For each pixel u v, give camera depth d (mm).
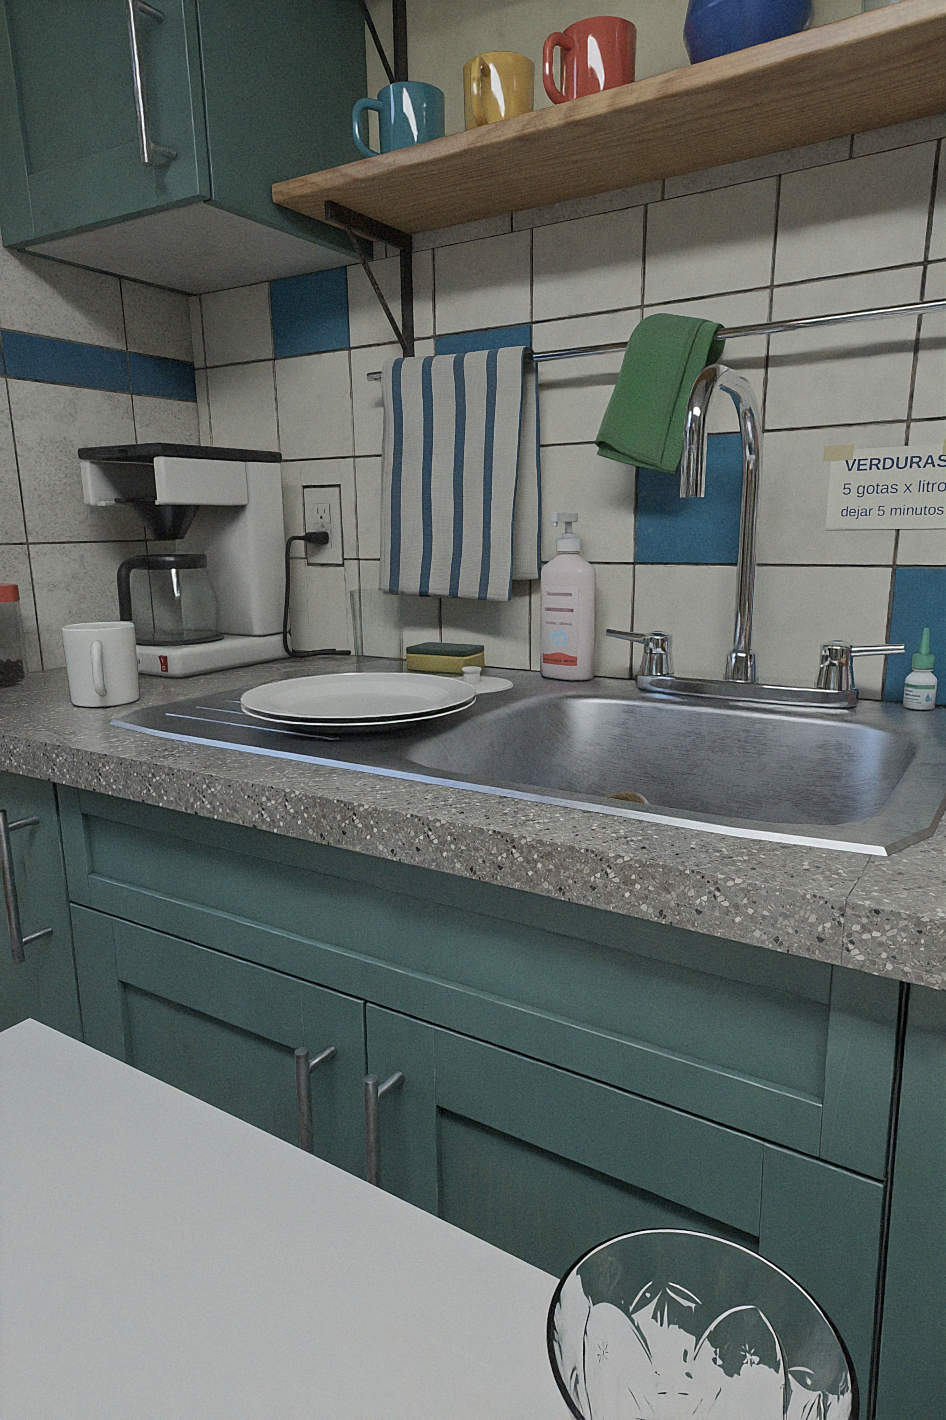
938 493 965
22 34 1141
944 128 911
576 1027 656
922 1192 545
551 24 1097
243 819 765
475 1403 439
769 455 1049
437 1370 455
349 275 1308
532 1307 489
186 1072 937
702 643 1132
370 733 894
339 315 1331
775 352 1026
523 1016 680
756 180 1005
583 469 1173
